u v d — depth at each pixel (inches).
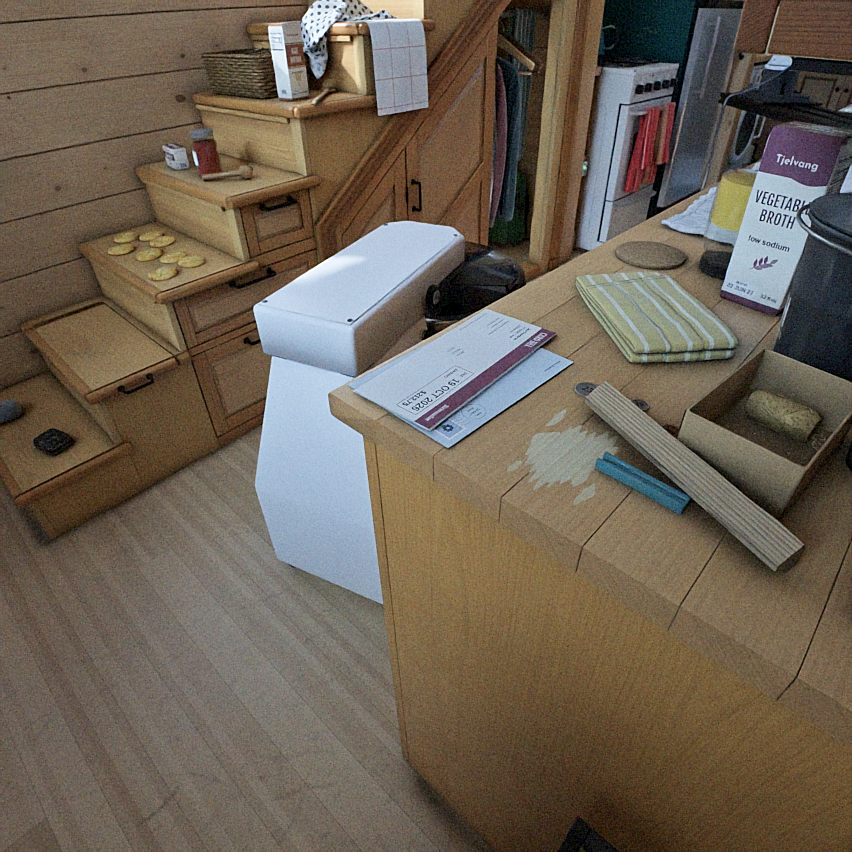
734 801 15.79
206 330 62.50
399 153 72.16
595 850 18.55
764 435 17.80
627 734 18.11
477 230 91.83
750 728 13.91
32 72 58.21
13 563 56.40
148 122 69.14
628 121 102.81
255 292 65.24
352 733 42.96
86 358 60.58
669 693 15.57
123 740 42.50
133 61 64.91
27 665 47.44
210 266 61.57
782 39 13.46
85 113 63.65
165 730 43.15
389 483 21.46
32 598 53.00
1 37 54.95
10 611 51.81
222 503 63.04
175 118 71.31
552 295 26.51
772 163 22.01
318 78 68.91
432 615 24.60
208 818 38.26
